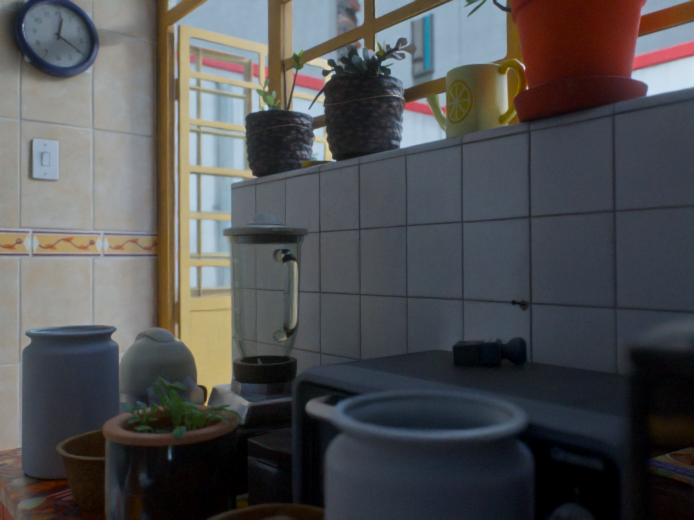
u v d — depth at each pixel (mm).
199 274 2422
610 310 704
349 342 1056
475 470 364
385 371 666
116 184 1923
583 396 536
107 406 951
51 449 905
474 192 853
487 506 358
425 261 922
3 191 1721
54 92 1811
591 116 721
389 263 982
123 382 1073
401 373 653
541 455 450
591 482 420
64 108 1828
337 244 1082
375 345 1006
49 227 1796
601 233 712
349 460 388
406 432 364
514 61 879
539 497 451
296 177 1179
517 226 799
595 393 548
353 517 375
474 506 355
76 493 776
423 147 926
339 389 627
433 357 762
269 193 1251
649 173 671
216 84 3845
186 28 1984
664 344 211
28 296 1758
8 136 1732
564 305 749
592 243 720
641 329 676
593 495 419
